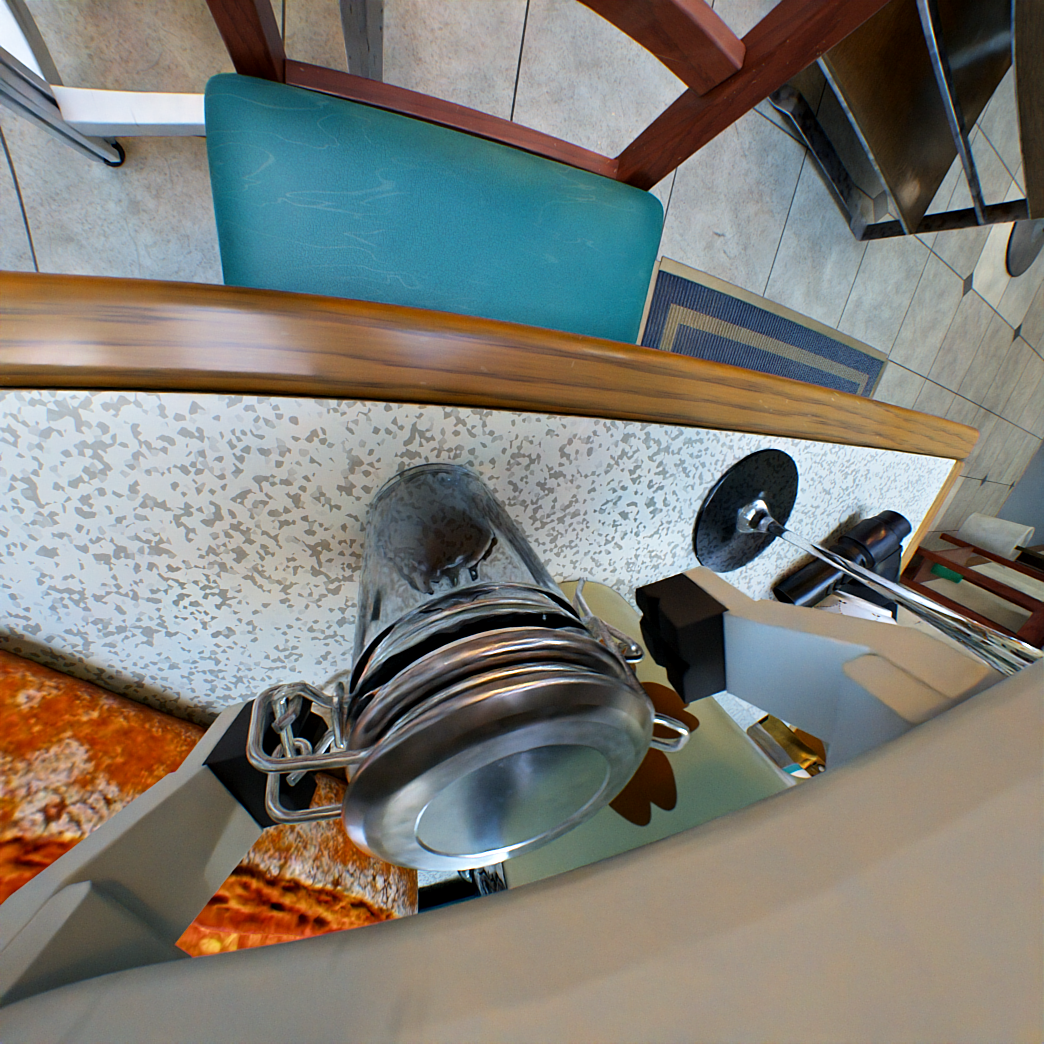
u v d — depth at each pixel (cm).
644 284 38.2
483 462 12.5
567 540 15.3
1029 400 195.3
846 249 99.7
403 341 10.0
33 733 8.1
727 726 10.6
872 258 104.4
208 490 9.9
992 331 147.0
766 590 22.9
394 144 26.0
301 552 11.7
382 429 10.9
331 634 13.4
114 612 10.3
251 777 5.4
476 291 32.6
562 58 59.8
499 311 34.0
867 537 20.7
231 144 22.8
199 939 8.7
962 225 76.5
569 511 14.6
